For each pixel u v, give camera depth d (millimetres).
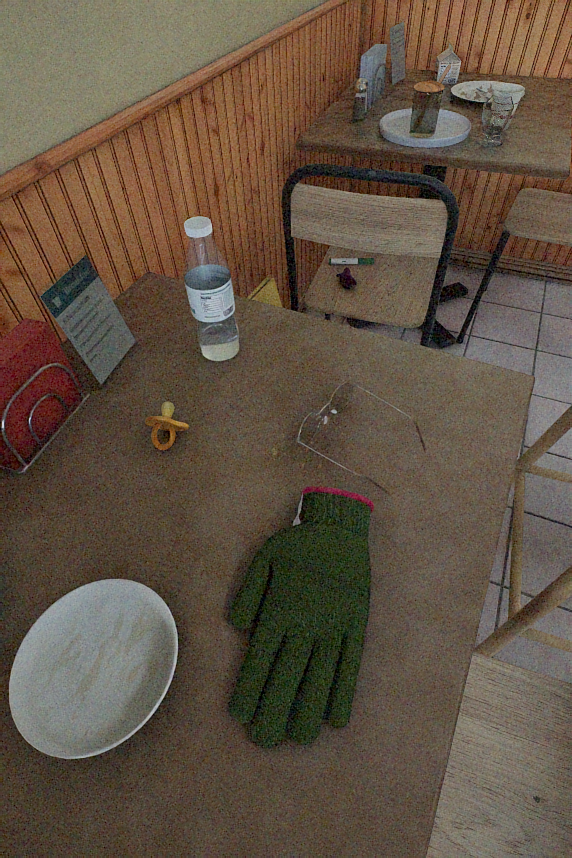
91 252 848
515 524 1112
